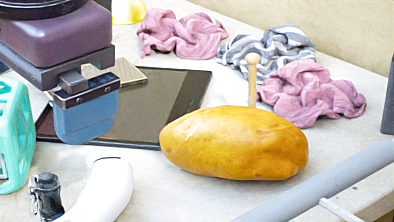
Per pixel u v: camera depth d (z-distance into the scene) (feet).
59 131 2.011
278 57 3.292
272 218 1.715
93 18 1.860
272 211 1.721
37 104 3.056
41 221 2.525
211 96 3.086
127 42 3.418
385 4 3.068
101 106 2.001
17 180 2.597
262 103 3.045
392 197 2.667
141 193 2.640
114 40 3.433
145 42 3.305
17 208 2.588
